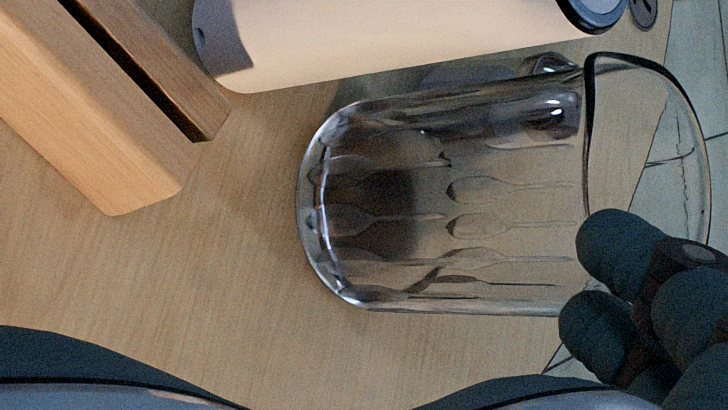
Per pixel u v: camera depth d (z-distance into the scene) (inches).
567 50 23.69
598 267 6.43
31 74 13.10
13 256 13.97
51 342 2.92
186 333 15.93
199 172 16.22
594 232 6.44
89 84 13.32
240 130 16.83
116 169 14.09
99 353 2.96
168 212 15.78
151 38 14.02
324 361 17.96
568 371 76.33
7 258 13.91
